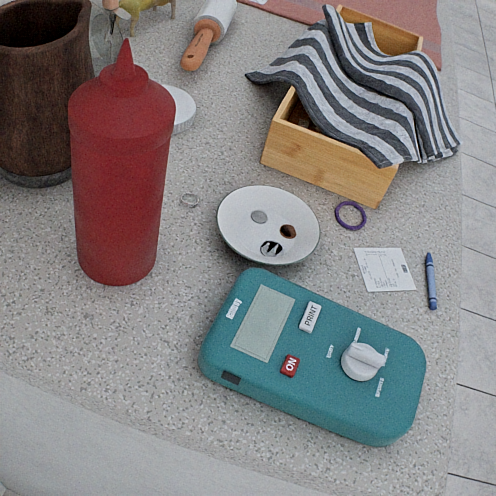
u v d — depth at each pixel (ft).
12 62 1.423
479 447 4.725
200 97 2.331
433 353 1.715
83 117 1.193
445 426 1.550
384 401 1.441
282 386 1.419
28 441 2.165
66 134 1.668
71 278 1.637
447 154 2.383
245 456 1.408
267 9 2.978
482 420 4.921
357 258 1.908
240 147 2.167
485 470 4.576
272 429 1.457
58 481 2.655
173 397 1.463
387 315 1.779
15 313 1.521
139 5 2.475
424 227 2.085
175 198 1.928
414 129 2.169
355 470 1.417
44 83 1.506
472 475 4.526
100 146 1.207
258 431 1.446
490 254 6.431
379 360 1.439
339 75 2.368
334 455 1.437
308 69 2.213
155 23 2.682
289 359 1.459
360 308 1.777
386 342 1.567
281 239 1.866
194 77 2.422
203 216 1.899
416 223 2.090
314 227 1.867
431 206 2.174
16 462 2.670
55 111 1.595
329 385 1.445
